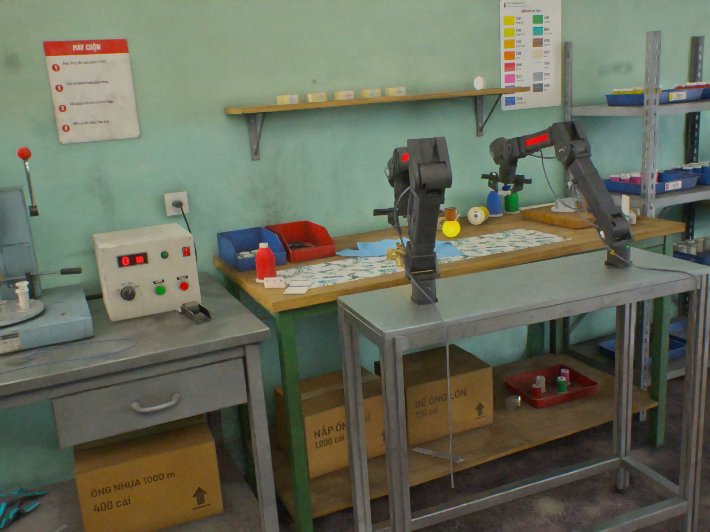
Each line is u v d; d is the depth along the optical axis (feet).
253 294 6.394
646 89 8.154
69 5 6.714
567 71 9.283
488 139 9.039
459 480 8.077
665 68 10.082
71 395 5.273
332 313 8.578
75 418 5.317
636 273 6.087
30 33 6.622
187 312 6.081
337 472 7.288
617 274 6.097
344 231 8.427
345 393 6.191
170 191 7.463
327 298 6.107
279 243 7.268
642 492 7.604
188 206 7.455
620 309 7.143
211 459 6.554
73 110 6.902
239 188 7.775
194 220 7.633
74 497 7.162
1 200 6.167
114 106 7.054
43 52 6.699
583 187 6.514
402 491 5.433
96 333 5.925
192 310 6.185
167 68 7.204
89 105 6.955
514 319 5.460
